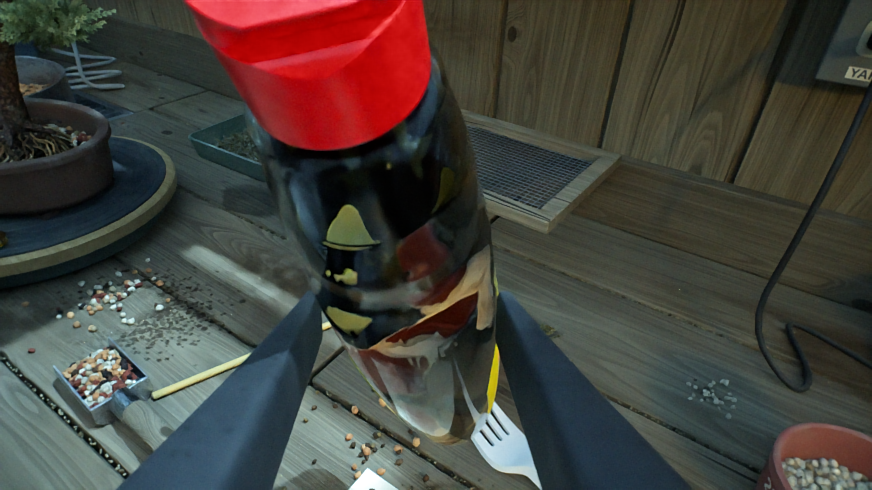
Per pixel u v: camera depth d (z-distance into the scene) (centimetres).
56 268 52.5
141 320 49.3
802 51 49.7
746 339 49.2
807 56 49.7
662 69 57.0
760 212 53.7
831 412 42.9
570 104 64.8
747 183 57.4
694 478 37.9
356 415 41.6
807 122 51.9
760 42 51.1
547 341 11.8
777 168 55.2
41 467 37.6
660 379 45.1
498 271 56.6
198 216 63.9
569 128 66.3
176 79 103.3
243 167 71.1
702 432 41.0
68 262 52.9
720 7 51.7
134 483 7.3
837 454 35.3
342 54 6.9
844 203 53.3
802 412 42.8
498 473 37.8
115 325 48.8
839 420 42.3
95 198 57.4
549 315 51.2
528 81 66.6
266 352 11.1
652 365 46.4
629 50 58.0
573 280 55.7
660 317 51.4
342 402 42.9
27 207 52.0
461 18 67.7
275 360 10.7
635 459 8.0
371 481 36.9
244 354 46.2
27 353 45.9
